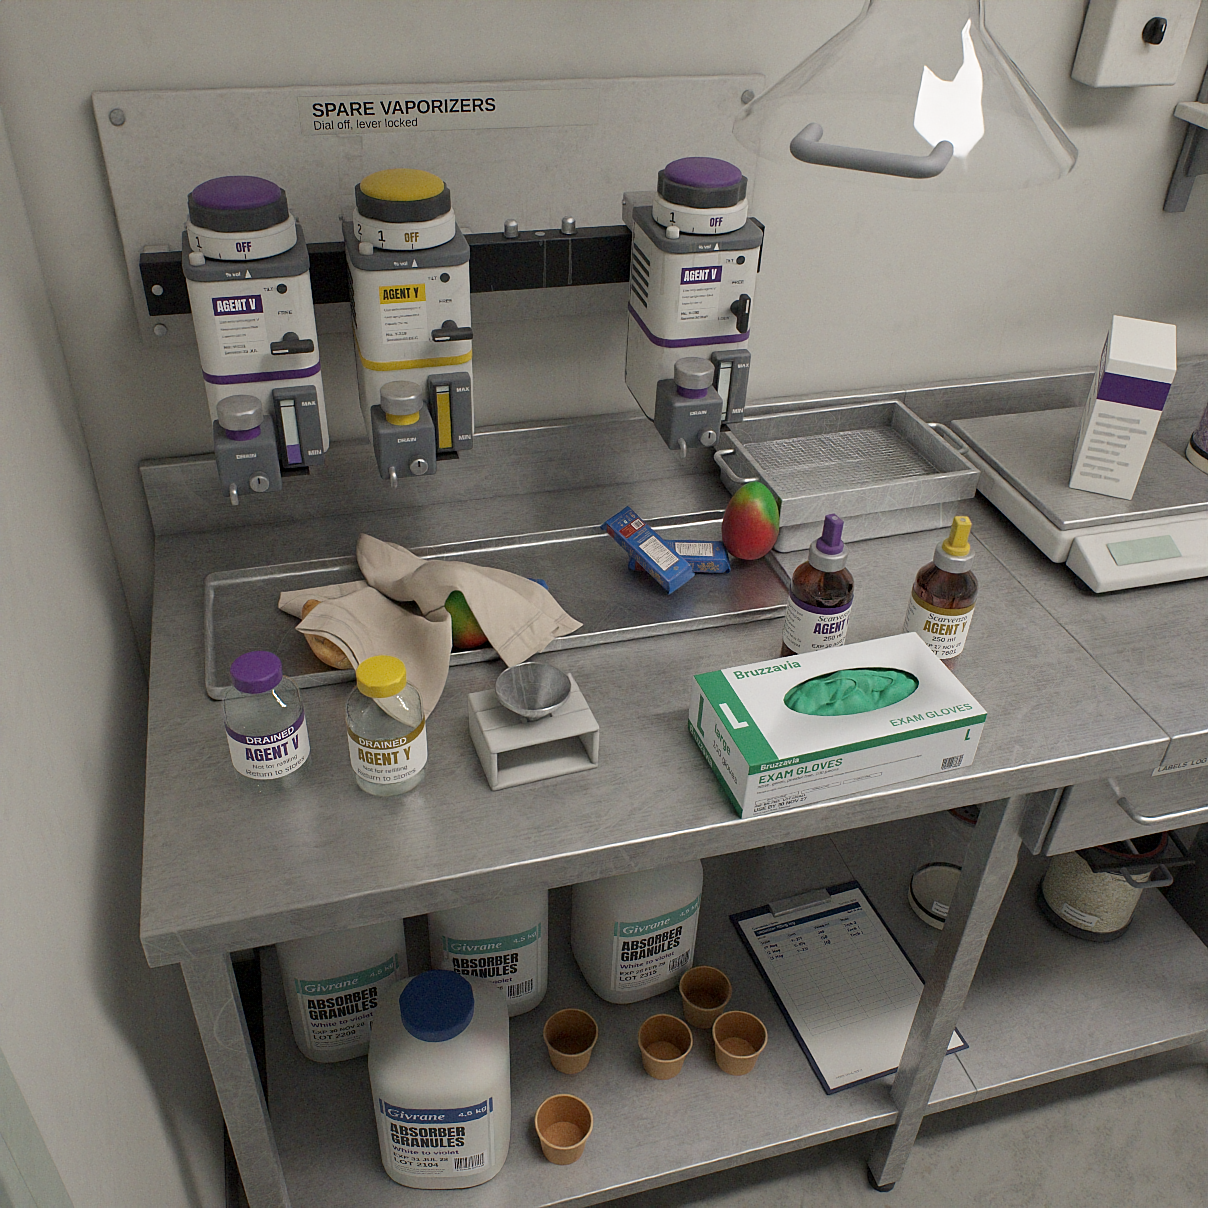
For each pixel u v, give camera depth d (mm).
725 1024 1615
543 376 1388
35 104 1082
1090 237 1487
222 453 1053
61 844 911
